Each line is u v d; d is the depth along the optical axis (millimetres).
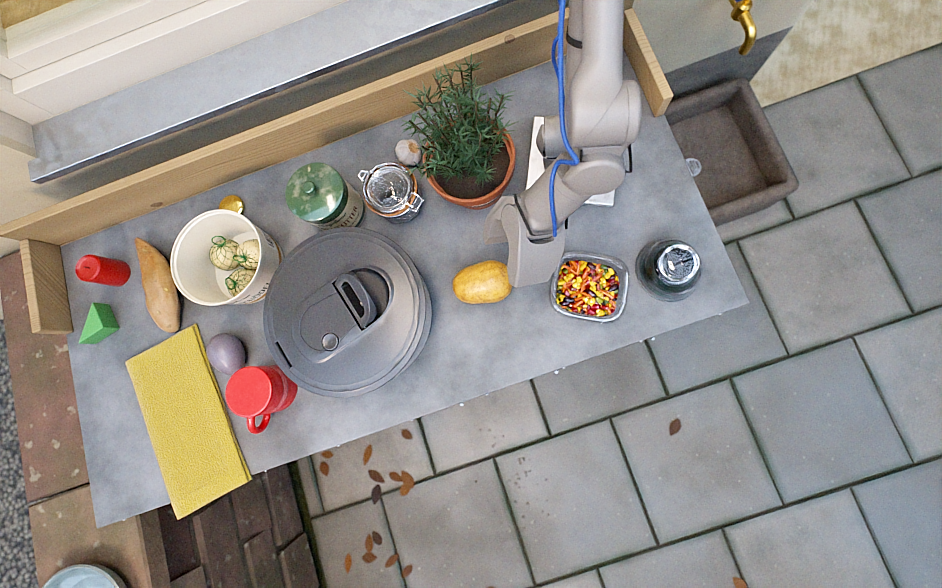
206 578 1227
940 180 1672
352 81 1036
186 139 1036
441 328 909
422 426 1725
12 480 1866
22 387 1135
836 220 1687
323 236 824
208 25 875
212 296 920
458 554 1638
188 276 901
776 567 1530
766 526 1552
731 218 1648
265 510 1512
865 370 1598
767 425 1602
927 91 1728
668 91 866
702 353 1662
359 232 819
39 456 1101
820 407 1594
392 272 796
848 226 1680
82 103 948
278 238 976
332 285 798
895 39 1772
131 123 931
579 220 915
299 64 912
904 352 1594
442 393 888
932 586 1477
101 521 918
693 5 1188
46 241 996
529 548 1618
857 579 1501
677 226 893
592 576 1582
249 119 1042
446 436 1708
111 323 966
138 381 947
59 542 1062
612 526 1601
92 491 929
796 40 1812
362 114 941
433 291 922
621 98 513
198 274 928
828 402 1594
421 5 905
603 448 1645
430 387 892
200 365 937
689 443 1618
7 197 1021
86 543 1055
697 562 1557
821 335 1630
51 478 1089
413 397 893
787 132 1758
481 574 1620
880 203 1681
